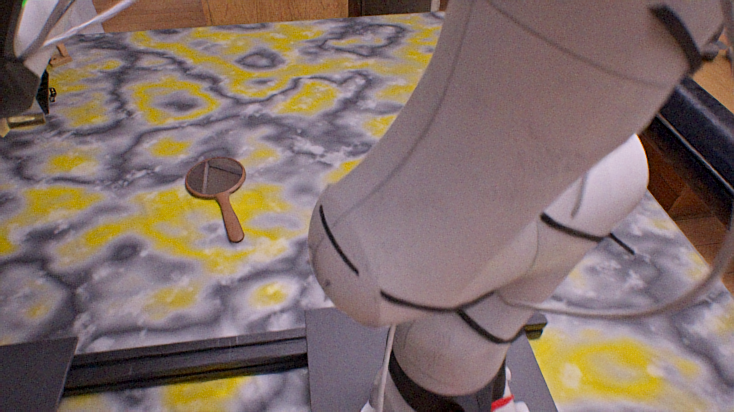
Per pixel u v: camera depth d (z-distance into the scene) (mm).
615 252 798
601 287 749
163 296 741
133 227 841
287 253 799
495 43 193
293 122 1055
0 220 854
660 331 696
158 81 1175
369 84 1161
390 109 1088
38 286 755
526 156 218
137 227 841
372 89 1146
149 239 822
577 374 651
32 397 585
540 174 223
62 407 623
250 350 634
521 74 192
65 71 1209
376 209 264
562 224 293
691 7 160
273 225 843
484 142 222
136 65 1229
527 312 372
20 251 804
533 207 238
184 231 834
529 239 292
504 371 469
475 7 195
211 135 1023
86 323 709
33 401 582
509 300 336
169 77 1187
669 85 196
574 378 647
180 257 794
